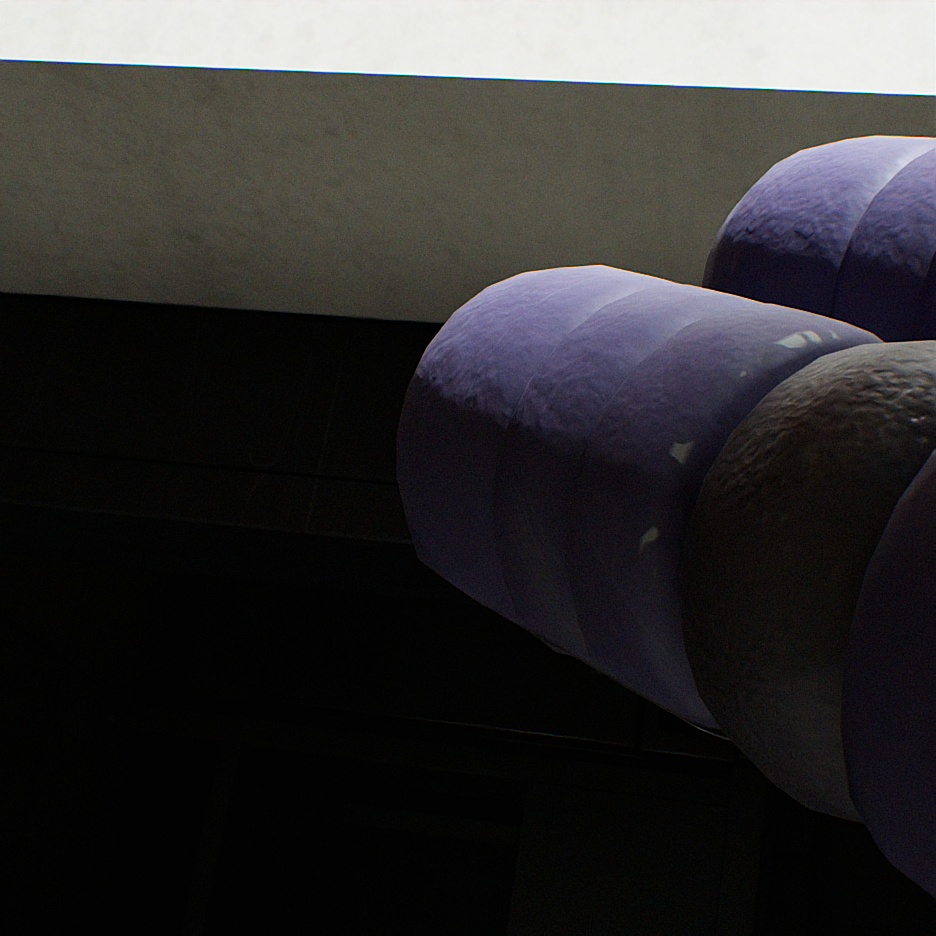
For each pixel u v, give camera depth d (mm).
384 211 305
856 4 254
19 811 2046
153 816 2459
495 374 62
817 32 254
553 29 262
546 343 61
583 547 55
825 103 253
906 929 2563
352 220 310
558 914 2052
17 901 2060
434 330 343
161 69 274
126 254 339
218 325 352
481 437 61
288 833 2451
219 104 281
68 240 337
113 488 342
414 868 2734
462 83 263
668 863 2052
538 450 58
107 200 319
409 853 2745
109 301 361
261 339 349
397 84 267
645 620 54
